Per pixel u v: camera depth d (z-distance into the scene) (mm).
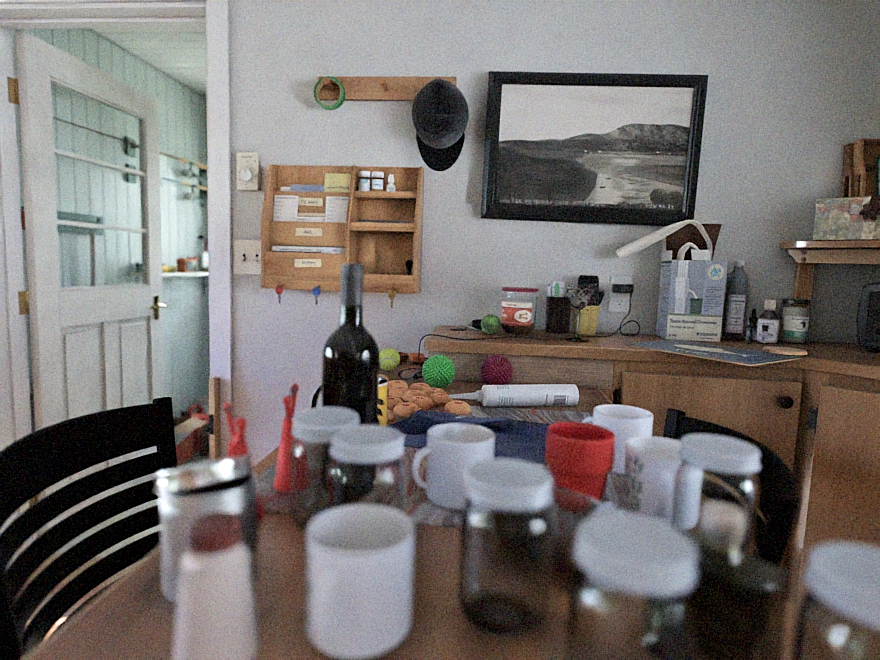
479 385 1422
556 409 1204
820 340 1702
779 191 1668
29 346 2396
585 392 1381
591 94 1642
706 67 1650
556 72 1650
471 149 1742
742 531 405
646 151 1646
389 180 1728
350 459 529
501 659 430
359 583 414
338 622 418
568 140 1664
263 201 1824
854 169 1600
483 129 1732
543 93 1655
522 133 1674
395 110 1752
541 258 1757
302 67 1766
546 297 1705
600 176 1667
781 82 1635
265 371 1887
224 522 409
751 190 1675
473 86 1721
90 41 2674
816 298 1690
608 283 1745
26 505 2149
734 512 408
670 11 1644
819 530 1348
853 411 1284
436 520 656
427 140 1672
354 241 1758
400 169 1764
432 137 1644
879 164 1587
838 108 1628
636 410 878
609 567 337
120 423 921
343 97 1718
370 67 1745
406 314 1818
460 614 484
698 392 1388
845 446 1299
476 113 1729
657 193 1657
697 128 1610
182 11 1818
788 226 1676
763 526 769
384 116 1757
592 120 1651
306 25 1750
